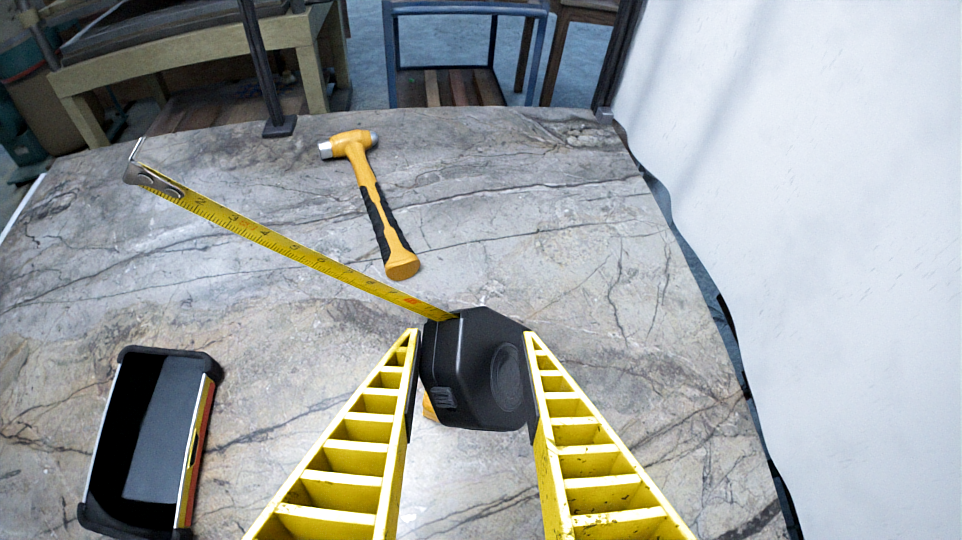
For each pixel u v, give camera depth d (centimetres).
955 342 18.2
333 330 45.9
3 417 31.8
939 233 20.0
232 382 40.7
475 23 292.0
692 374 45.1
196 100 179.9
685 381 44.5
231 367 41.8
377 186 56.9
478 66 210.0
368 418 11.8
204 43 112.6
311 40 122.3
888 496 22.9
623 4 59.5
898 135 23.6
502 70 241.8
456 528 34.1
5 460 28.8
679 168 61.3
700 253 56.0
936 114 19.4
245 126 69.7
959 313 18.0
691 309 50.9
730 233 49.2
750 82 40.3
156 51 108.9
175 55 112.6
